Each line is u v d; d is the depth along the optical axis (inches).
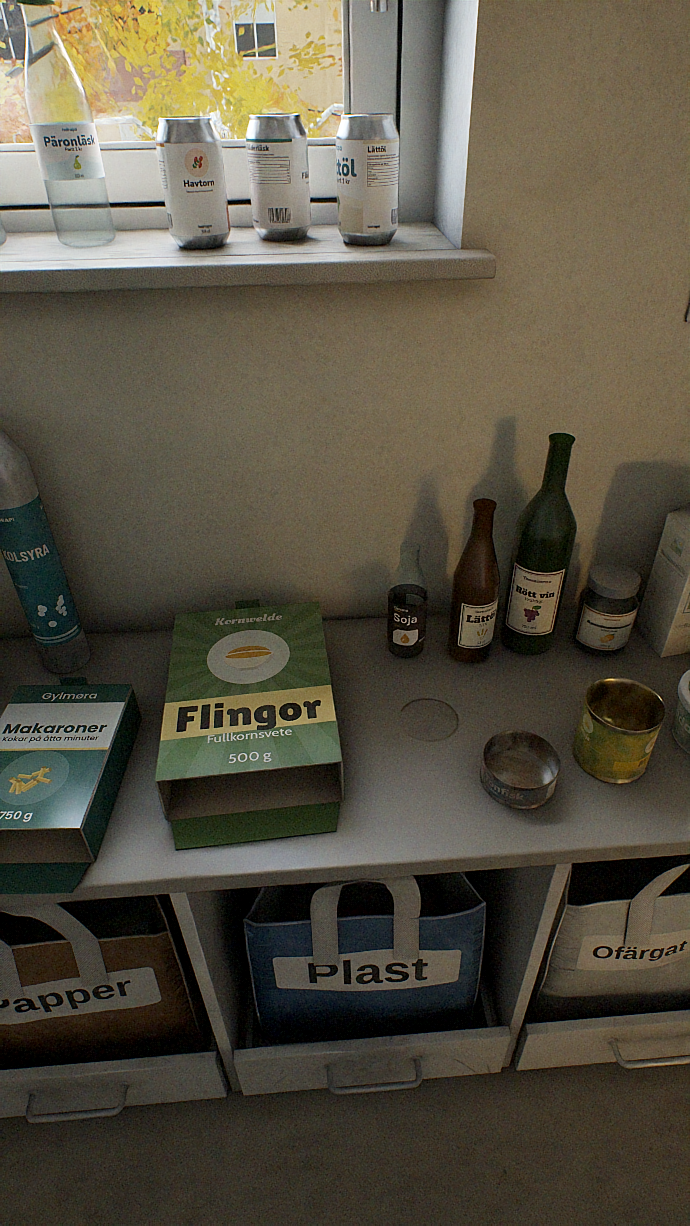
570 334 31.98
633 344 32.48
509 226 29.08
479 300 30.78
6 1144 40.98
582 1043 40.81
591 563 39.97
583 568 40.14
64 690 32.53
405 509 36.90
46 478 34.31
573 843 28.48
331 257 28.32
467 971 38.52
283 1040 42.59
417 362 32.23
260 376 32.07
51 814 27.04
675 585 35.19
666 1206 38.40
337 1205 38.59
